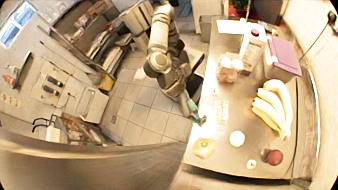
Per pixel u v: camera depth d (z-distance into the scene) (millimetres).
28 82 659
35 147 68
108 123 1568
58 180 57
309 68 171
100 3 1162
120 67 2034
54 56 1008
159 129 1263
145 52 725
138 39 600
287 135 179
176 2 2374
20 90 535
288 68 206
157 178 192
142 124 1364
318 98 129
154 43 269
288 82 249
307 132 154
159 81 292
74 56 1347
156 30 285
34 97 780
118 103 1655
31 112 733
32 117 747
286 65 212
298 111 211
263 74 330
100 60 1742
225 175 280
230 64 317
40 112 895
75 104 1554
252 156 244
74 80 1468
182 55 674
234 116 322
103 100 1668
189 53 783
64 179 67
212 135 325
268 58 287
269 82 247
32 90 738
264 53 329
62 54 1136
